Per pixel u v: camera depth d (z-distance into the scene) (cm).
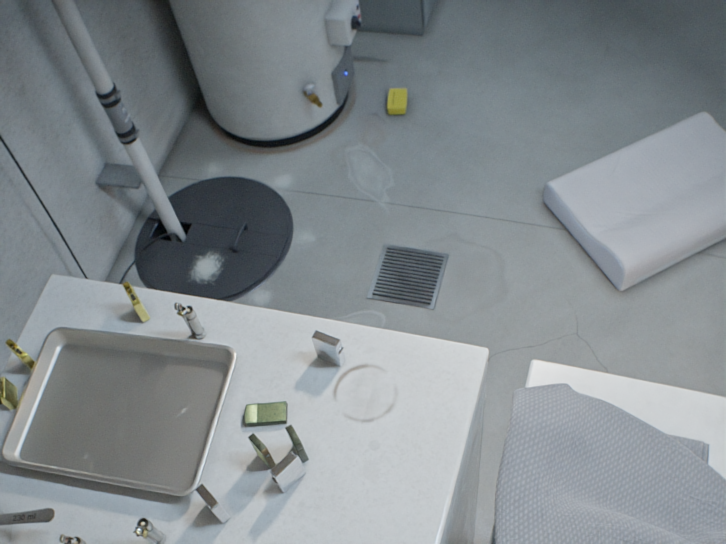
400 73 258.8
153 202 228.5
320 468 97.1
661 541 85.0
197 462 99.9
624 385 101.4
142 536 91.2
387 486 94.7
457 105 248.7
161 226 251.1
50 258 212.8
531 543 87.6
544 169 232.6
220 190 247.8
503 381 206.3
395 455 96.2
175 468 100.1
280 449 99.0
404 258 226.8
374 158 244.6
